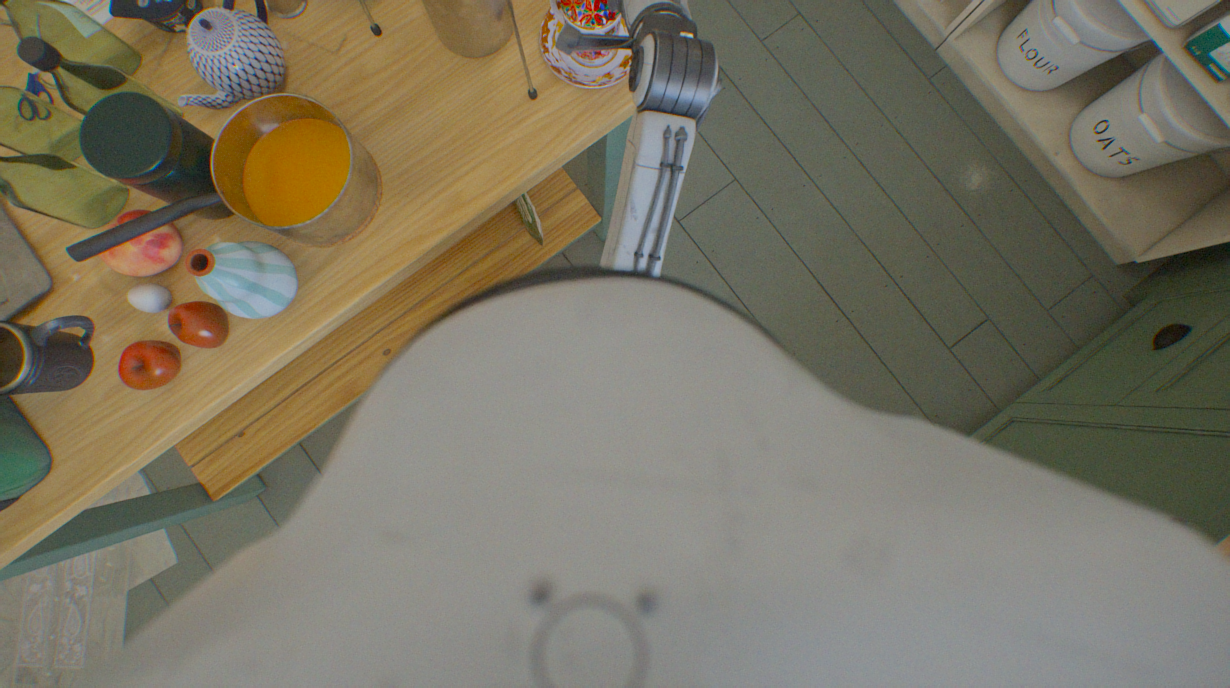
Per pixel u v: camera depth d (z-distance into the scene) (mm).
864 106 1789
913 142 1780
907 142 1781
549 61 837
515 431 97
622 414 98
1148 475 1059
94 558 1665
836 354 1724
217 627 92
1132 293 1713
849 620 78
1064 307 1739
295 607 87
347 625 81
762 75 1796
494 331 116
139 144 670
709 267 1744
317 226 744
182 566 1665
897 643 78
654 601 77
